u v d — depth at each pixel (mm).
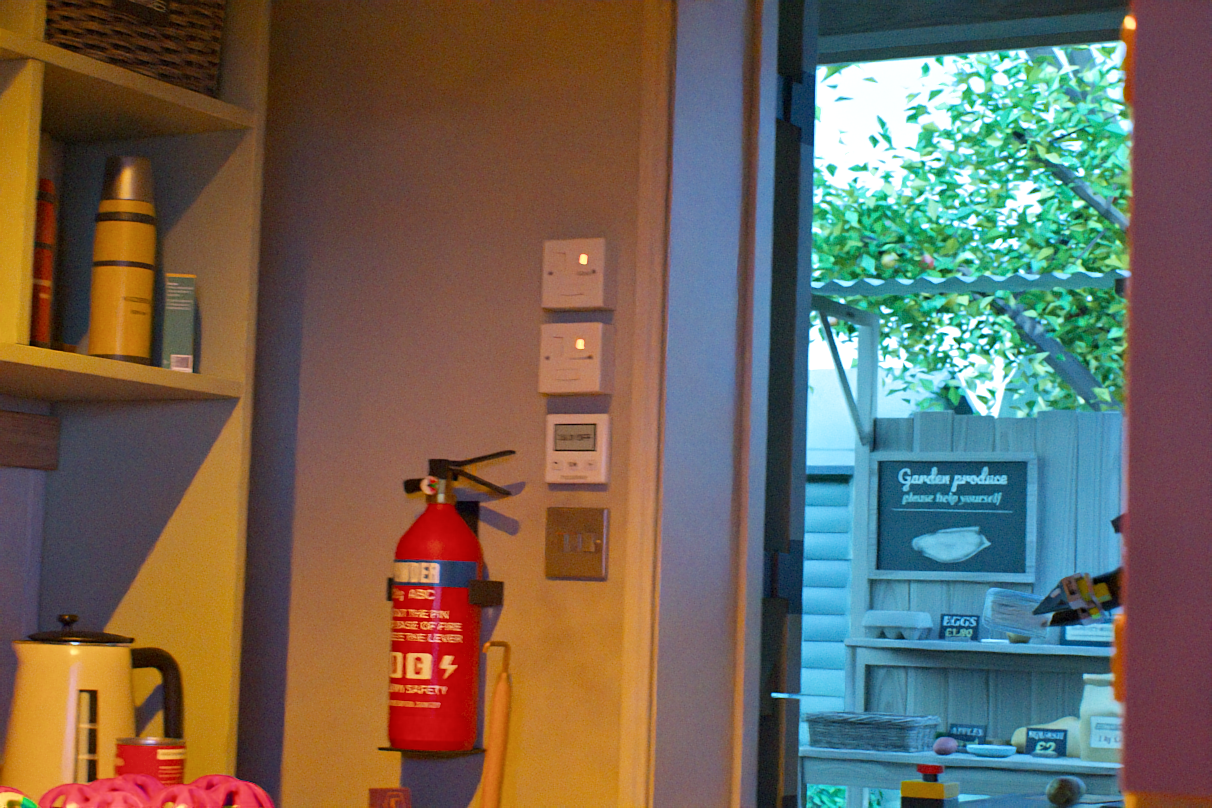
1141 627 923
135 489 2955
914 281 5820
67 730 2726
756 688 3241
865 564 6347
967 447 6264
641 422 3006
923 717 6059
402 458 3186
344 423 3233
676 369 3043
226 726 2861
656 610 2994
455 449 3150
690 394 3077
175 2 2827
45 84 2713
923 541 6287
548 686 3055
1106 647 5902
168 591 2918
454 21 3211
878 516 6352
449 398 3161
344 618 3205
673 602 3028
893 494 6338
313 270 3279
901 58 5433
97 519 2978
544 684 3058
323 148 3290
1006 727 6148
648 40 3050
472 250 3166
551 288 3058
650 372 3013
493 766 2816
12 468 2966
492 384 3133
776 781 3313
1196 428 920
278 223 3313
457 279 3172
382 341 3217
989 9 4915
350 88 3278
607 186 3082
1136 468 929
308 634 3229
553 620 3060
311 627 3228
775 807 3310
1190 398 922
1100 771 5603
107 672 2757
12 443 2940
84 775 2722
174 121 2897
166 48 2943
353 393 3231
